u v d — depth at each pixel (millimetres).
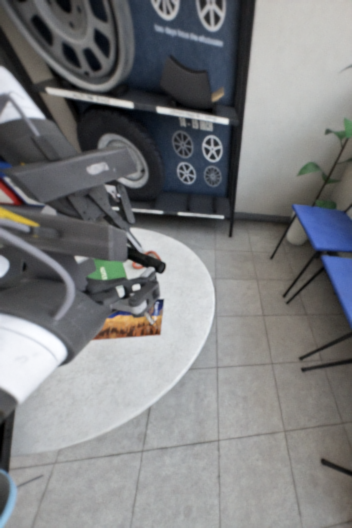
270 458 743
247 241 1517
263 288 1252
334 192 1501
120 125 911
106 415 347
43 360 121
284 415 838
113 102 790
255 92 980
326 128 1054
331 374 979
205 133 1113
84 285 175
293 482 712
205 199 1425
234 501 660
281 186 1442
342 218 1058
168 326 465
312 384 935
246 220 1686
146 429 738
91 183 190
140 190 1197
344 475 747
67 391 359
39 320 121
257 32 818
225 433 768
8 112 172
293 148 1222
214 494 662
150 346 431
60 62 737
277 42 846
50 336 127
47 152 163
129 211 282
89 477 641
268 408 844
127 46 762
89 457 669
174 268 577
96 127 910
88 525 583
